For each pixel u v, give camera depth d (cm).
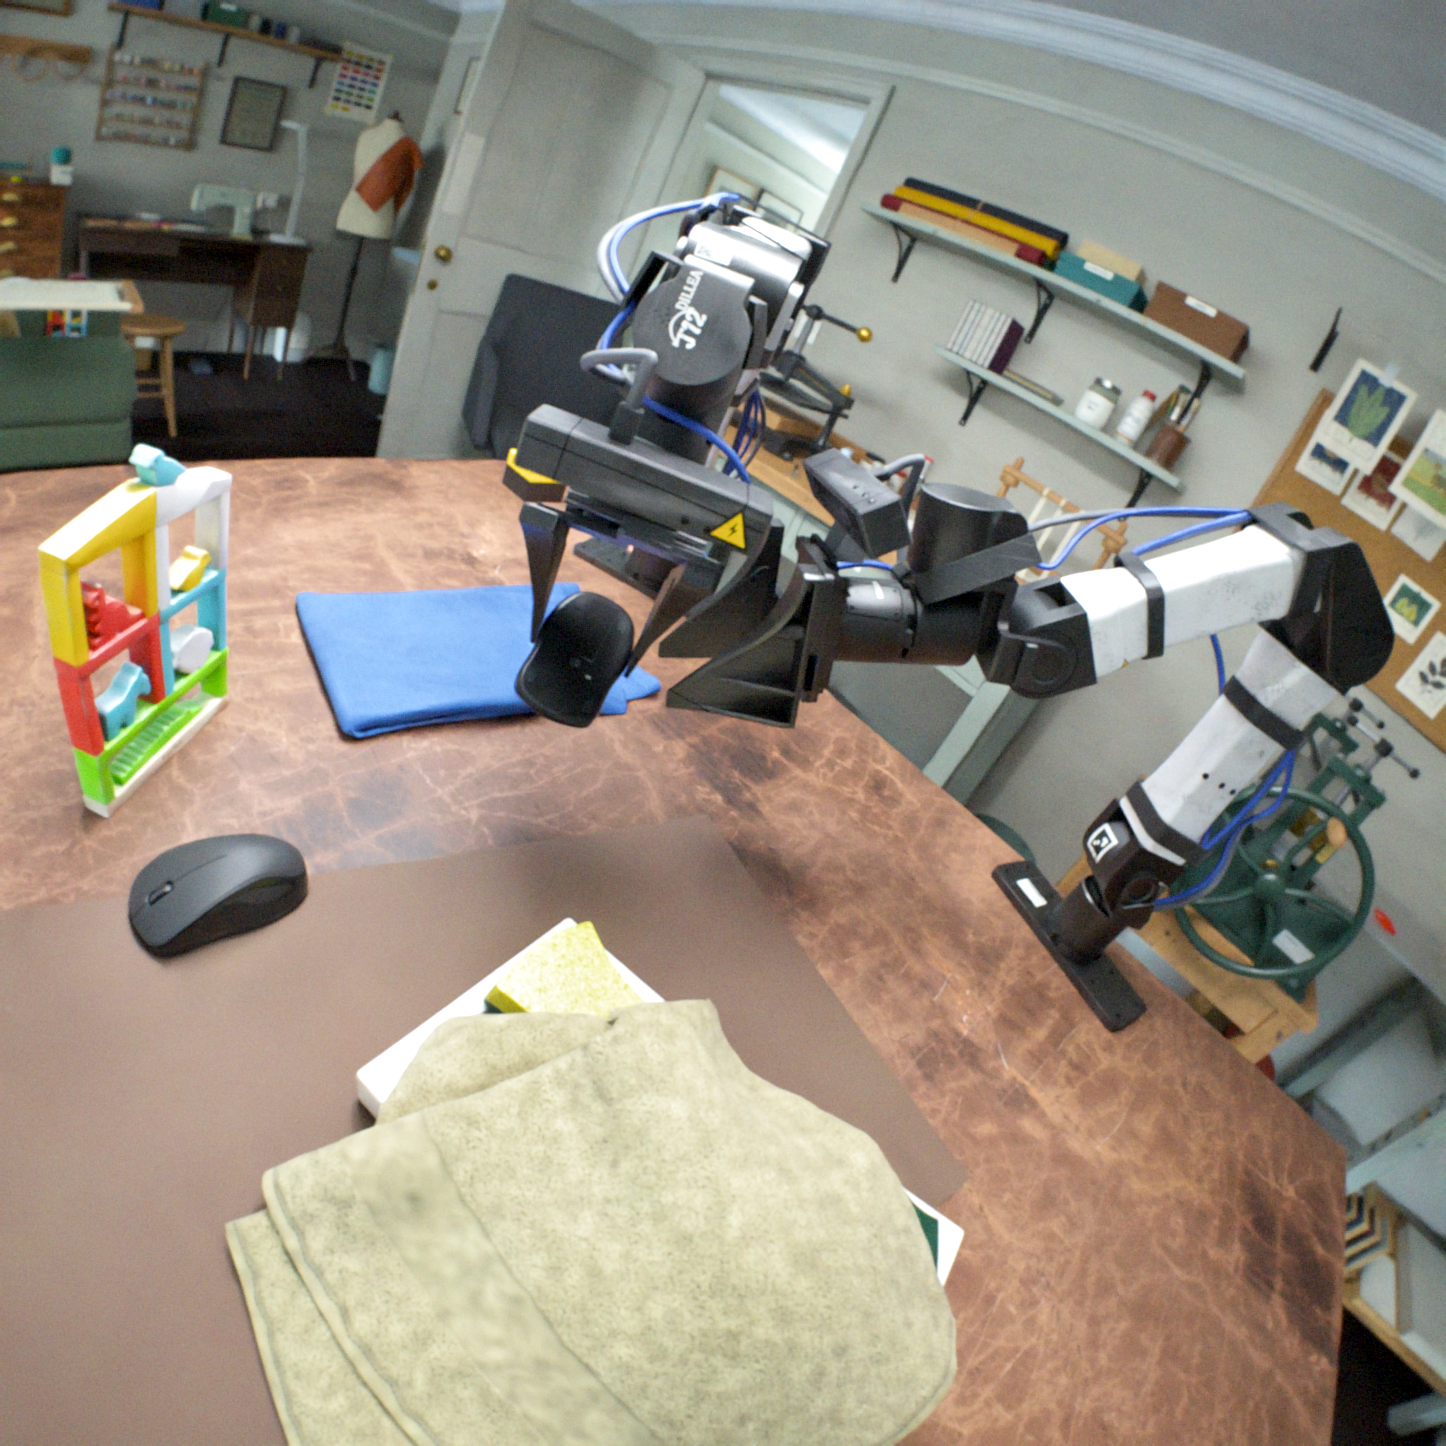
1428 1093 134.9
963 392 191.8
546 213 224.4
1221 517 46.8
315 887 39.8
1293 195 120.6
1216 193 133.4
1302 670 43.9
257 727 47.6
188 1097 27.3
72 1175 21.8
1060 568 185.8
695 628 49.8
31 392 151.0
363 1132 26.6
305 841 42.3
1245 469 148.5
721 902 52.8
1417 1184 136.3
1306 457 137.2
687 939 48.7
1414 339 113.8
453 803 50.3
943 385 195.1
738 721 73.8
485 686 59.7
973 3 147.6
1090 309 158.0
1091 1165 44.4
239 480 73.4
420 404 247.9
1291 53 98.5
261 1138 27.7
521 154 204.1
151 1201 23.0
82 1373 16.3
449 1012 34.2
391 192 317.7
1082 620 43.8
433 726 55.6
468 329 239.5
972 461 195.2
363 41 278.8
